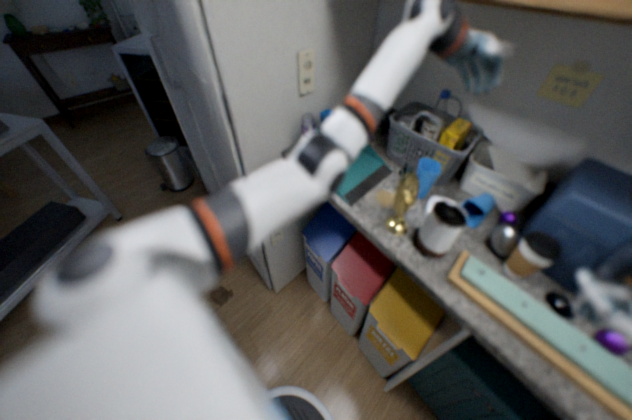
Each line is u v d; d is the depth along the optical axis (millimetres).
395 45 363
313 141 367
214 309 1366
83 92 2794
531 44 584
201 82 700
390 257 593
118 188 2033
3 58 2292
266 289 1450
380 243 602
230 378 120
